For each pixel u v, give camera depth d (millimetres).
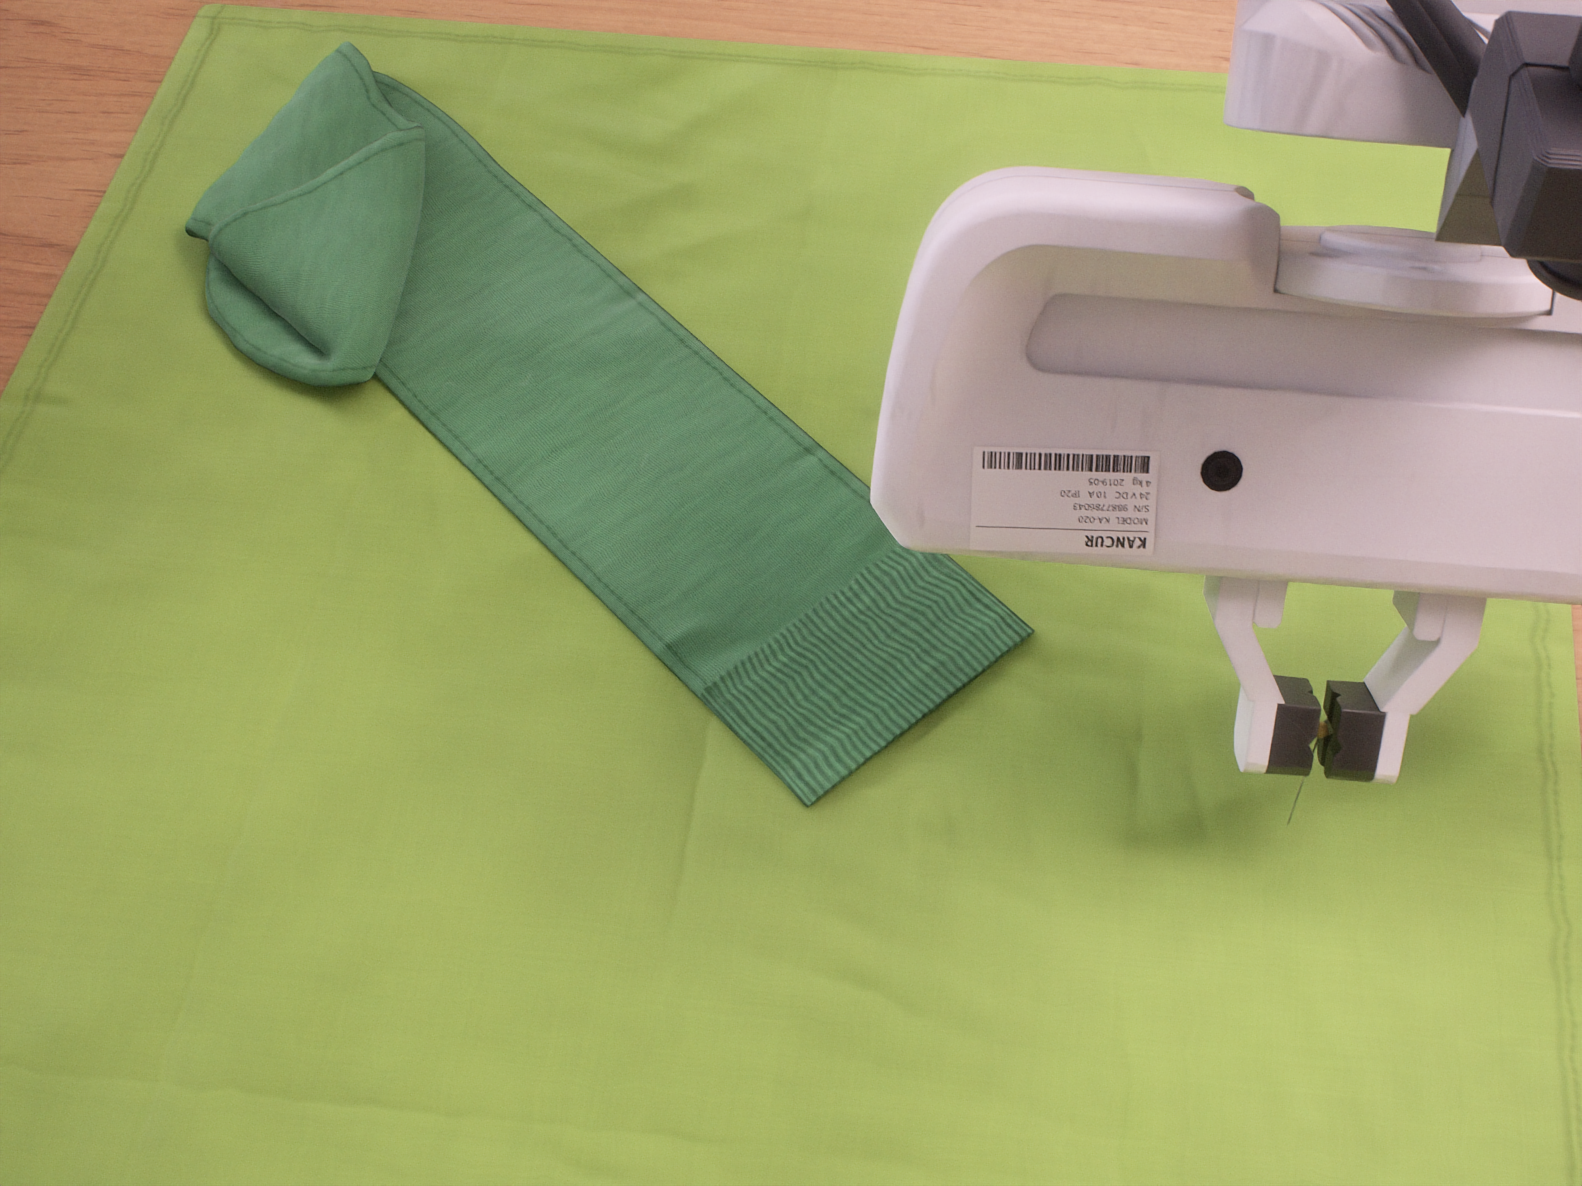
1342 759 398
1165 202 343
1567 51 242
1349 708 395
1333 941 423
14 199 558
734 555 480
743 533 484
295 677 462
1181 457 366
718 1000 415
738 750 451
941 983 418
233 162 566
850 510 489
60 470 499
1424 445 364
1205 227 340
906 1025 412
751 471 496
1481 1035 411
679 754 450
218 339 525
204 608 474
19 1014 413
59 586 478
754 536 484
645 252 544
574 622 472
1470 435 363
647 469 496
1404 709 393
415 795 444
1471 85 280
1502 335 358
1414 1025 412
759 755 449
